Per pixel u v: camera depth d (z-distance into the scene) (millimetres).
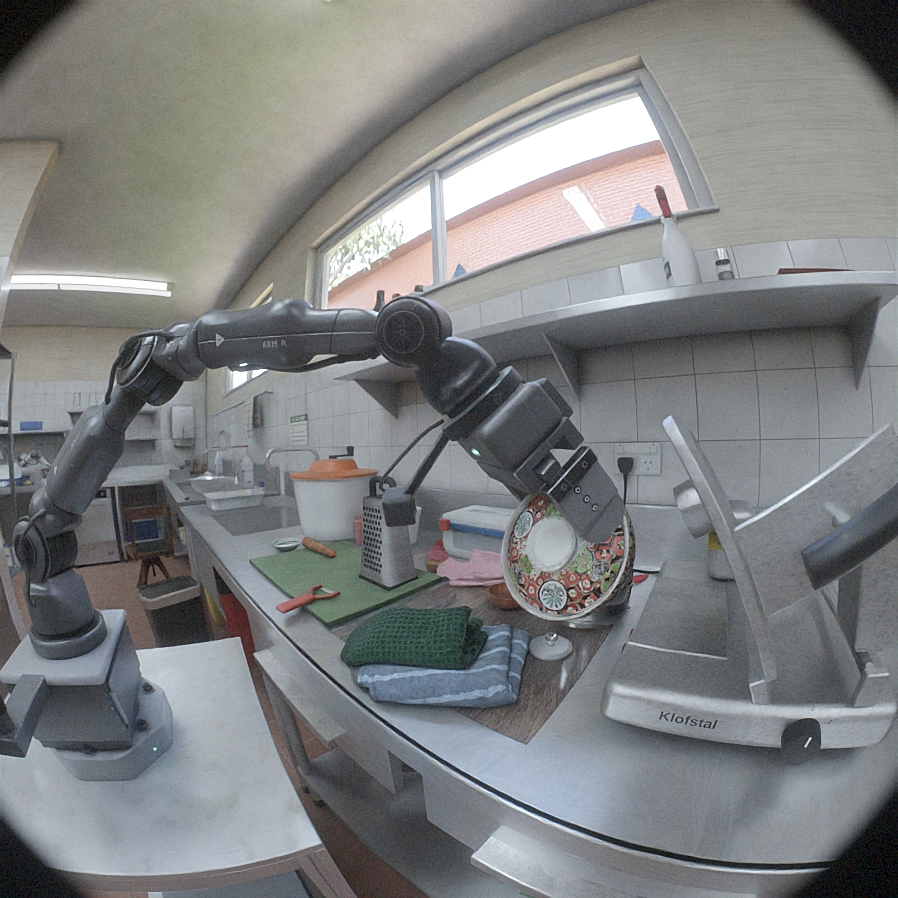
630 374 759
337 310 246
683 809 140
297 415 1952
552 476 205
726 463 608
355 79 956
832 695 124
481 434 213
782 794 96
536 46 758
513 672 386
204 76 705
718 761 175
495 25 686
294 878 329
